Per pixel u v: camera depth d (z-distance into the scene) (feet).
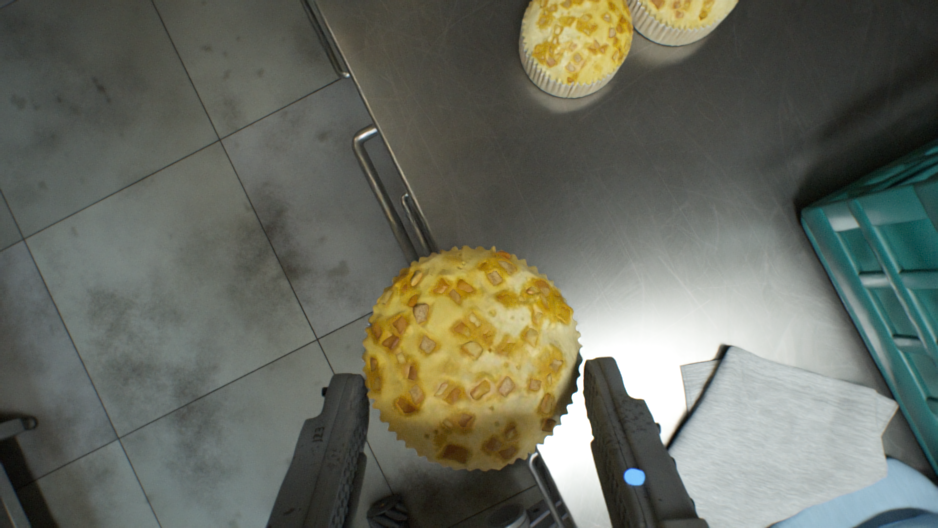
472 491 4.106
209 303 4.181
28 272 4.221
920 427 1.239
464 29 1.354
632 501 0.430
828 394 1.309
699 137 1.337
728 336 1.326
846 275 1.222
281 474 4.145
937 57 1.324
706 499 1.285
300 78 4.190
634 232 1.336
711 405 1.278
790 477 1.286
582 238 1.339
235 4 4.213
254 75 4.200
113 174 4.216
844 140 1.327
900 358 1.190
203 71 4.211
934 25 1.326
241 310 4.173
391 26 1.359
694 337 1.329
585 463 1.329
